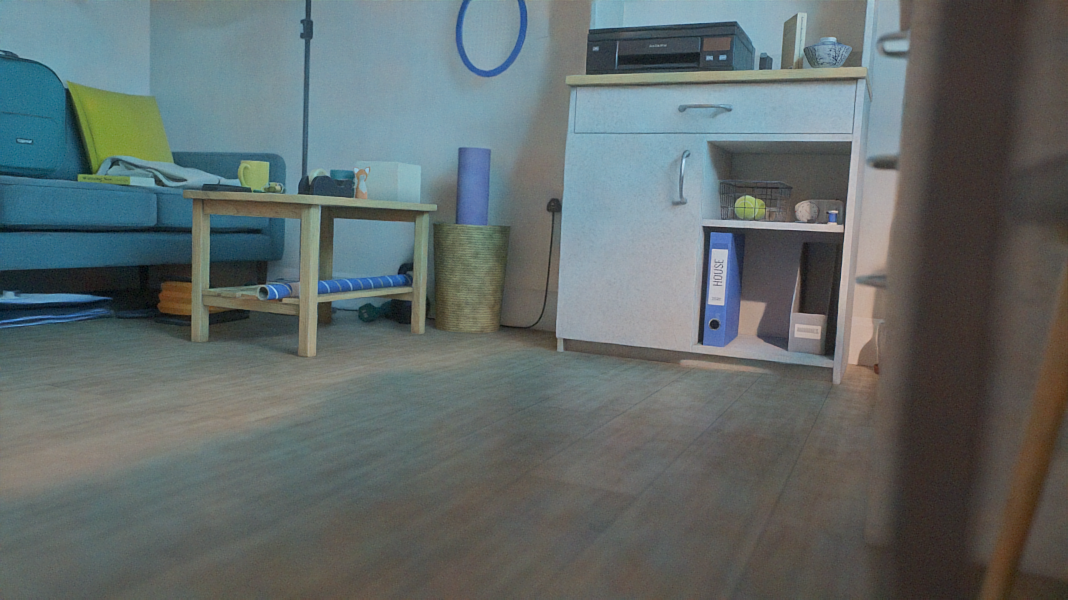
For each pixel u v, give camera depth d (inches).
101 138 118.94
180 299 101.47
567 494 45.55
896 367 39.44
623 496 45.68
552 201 111.08
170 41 139.69
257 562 34.88
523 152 113.89
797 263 98.40
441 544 37.75
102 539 36.47
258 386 69.18
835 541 40.50
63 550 35.13
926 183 11.62
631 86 90.20
